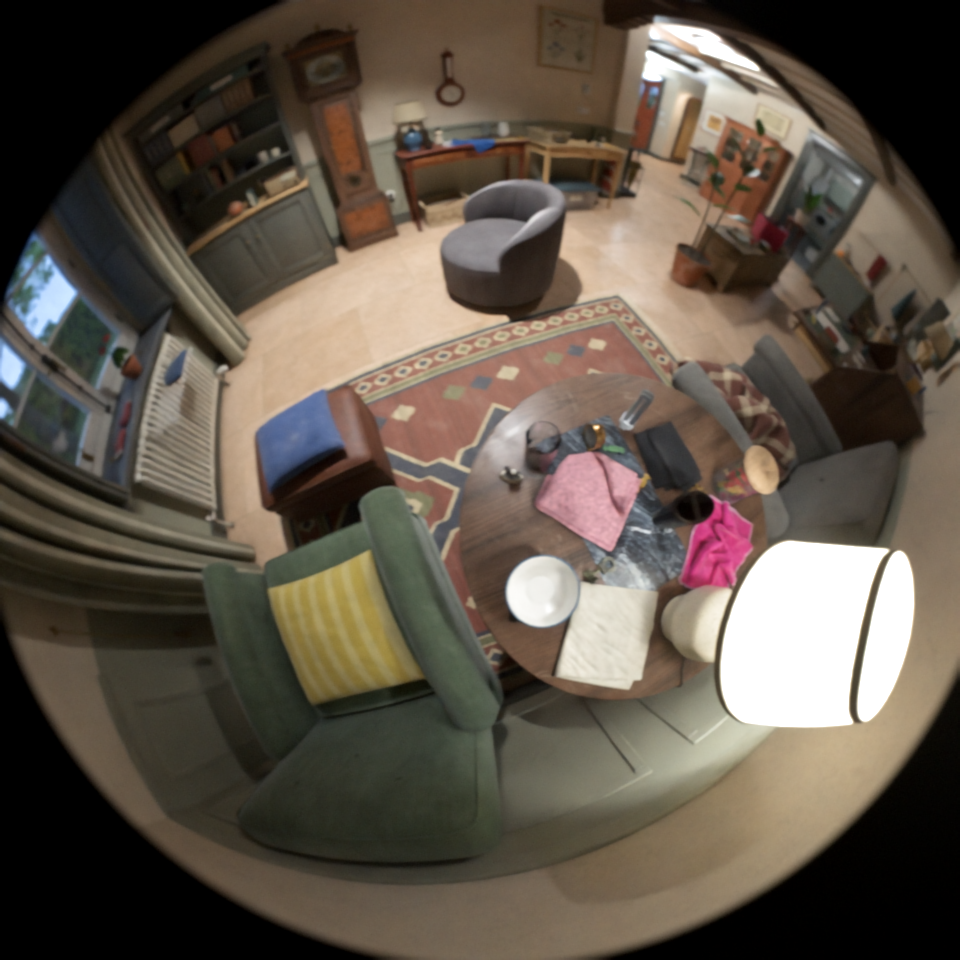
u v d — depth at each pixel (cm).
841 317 97.1
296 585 73.6
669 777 29.6
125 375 72.5
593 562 58.6
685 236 235.6
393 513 71.5
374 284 196.8
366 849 19.1
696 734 37.0
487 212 164.4
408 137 140.1
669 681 48.2
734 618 25.9
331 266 212.1
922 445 34.2
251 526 134.5
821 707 10.2
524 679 110.6
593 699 76.3
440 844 21.4
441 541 132.2
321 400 103.8
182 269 97.6
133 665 38.7
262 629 71.1
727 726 33.7
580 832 24.4
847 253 152.9
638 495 63.0
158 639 57.8
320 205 178.6
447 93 118.2
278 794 28.5
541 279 158.3
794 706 13.4
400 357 168.4
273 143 101.2
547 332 173.3
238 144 76.4
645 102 295.7
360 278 201.1
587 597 55.7
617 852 16.3
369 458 105.3
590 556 59.0
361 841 20.4
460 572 127.4
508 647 53.1
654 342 171.8
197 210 109.1
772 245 158.8
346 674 63.5
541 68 103.1
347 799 30.6
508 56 88.3
